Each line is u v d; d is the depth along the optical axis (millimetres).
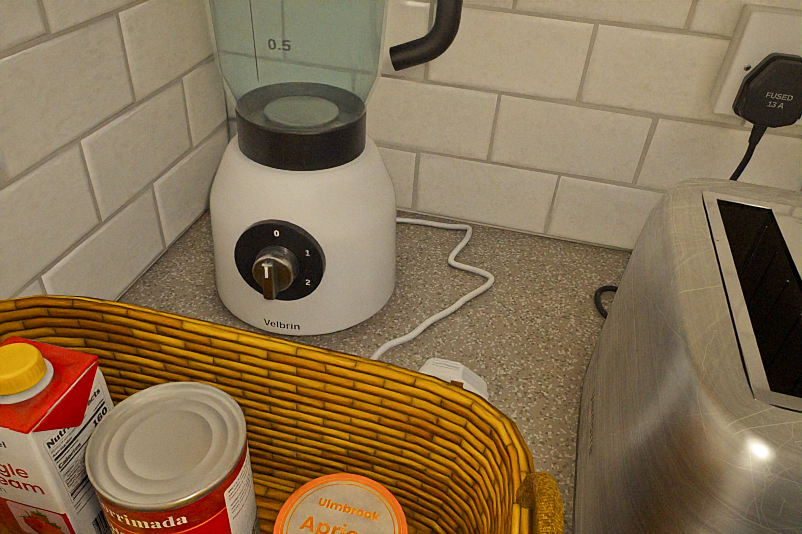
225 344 351
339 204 467
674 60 549
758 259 376
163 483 284
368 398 345
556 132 613
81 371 314
